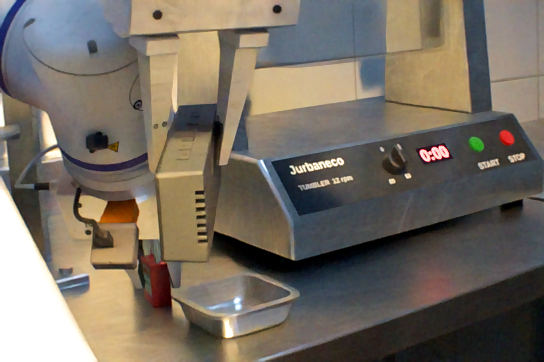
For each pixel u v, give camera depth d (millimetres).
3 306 602
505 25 1827
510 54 1848
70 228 844
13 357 598
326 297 948
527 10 1860
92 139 694
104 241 741
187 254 593
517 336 2005
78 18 664
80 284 1014
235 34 638
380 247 1105
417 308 906
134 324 897
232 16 616
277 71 1527
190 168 580
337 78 1601
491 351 1960
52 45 648
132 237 752
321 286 982
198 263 1078
